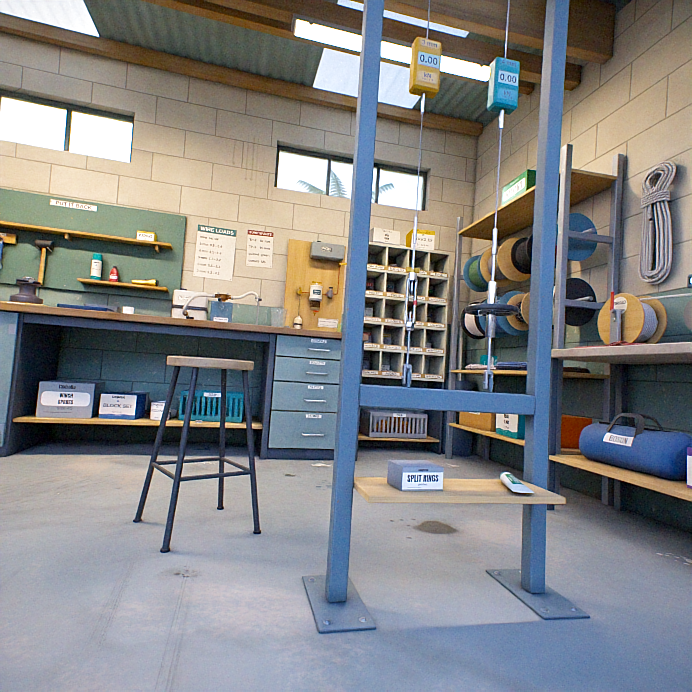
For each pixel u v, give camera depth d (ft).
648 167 8.054
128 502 6.431
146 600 3.848
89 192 11.397
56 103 11.568
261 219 12.370
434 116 13.439
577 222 8.649
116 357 11.359
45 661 3.056
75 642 3.260
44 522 5.518
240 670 3.043
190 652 3.201
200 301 11.230
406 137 13.502
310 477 8.570
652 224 7.687
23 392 9.343
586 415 8.914
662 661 3.532
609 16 9.113
